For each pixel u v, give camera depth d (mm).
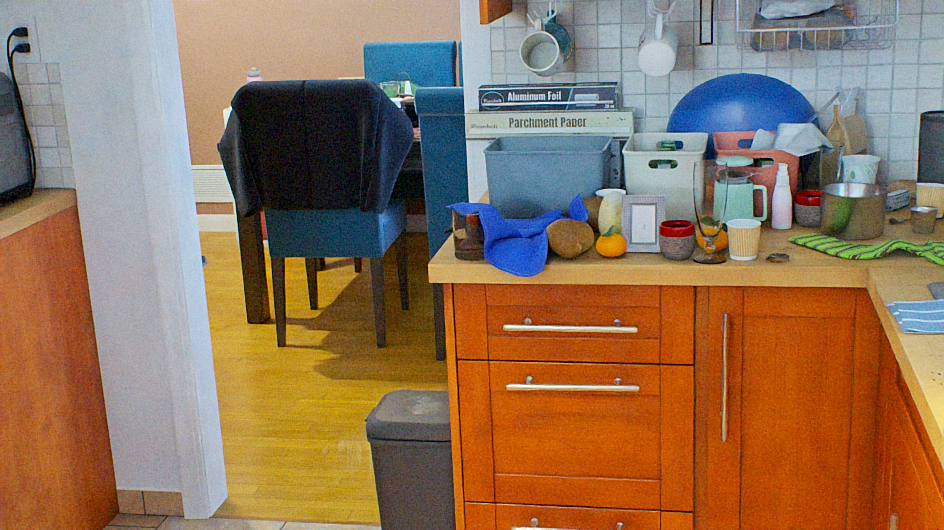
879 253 2151
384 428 2753
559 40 2721
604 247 2224
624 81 2754
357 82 4224
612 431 2324
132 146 3033
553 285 2257
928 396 1549
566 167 2504
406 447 2754
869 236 2281
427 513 2805
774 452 2276
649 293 2227
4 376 2788
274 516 3281
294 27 6065
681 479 2318
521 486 2386
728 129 2635
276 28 6083
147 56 2944
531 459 2373
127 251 3117
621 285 2233
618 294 2239
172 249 3080
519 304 2280
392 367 4342
